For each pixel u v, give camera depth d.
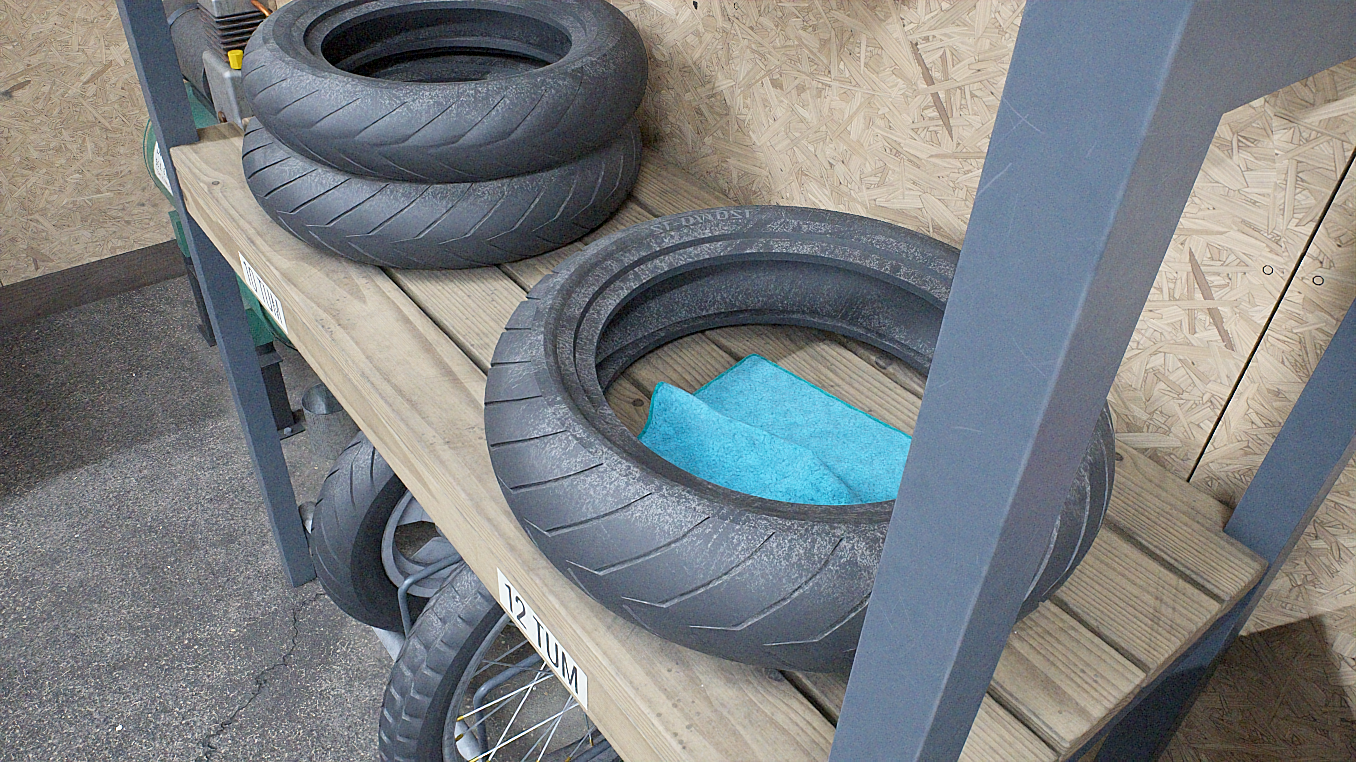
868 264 0.860
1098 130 0.239
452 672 0.949
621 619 0.676
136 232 2.281
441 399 0.848
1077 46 0.236
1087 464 0.655
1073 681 0.653
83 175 2.148
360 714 1.504
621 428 0.679
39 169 2.089
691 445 0.801
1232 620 0.787
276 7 2.227
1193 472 0.830
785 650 0.593
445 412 0.835
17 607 1.629
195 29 1.802
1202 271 0.751
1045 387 0.279
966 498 0.320
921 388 0.889
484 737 1.232
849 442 0.821
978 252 0.281
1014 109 0.255
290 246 1.028
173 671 1.548
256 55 0.954
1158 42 0.221
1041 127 0.251
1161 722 0.881
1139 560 0.739
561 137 0.932
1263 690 0.840
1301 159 0.669
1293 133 0.667
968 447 0.312
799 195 1.076
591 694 0.689
